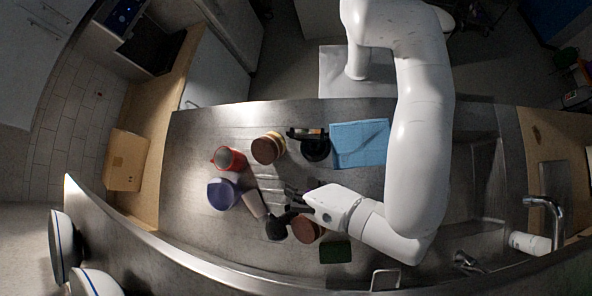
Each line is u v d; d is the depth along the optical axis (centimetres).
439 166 13.5
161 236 59.0
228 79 132.6
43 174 36.9
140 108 89.8
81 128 61.3
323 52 86.8
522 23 108.5
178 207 64.5
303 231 43.5
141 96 93.1
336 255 44.4
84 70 59.0
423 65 17.4
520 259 23.0
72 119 55.2
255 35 160.4
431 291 7.1
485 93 116.6
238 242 55.1
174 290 10.0
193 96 96.9
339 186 37.2
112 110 83.2
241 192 59.1
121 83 88.0
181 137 72.6
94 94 68.1
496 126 41.1
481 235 34.6
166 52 89.7
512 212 31.9
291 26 190.0
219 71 120.5
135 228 14.0
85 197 17.6
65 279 9.5
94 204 16.1
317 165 55.5
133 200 73.7
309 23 154.9
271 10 187.4
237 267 49.6
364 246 45.8
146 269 11.2
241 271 47.2
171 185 68.1
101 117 75.1
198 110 73.6
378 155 51.5
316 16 145.9
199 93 101.9
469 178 55.9
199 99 102.3
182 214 63.2
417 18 17.0
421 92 17.7
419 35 17.2
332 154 55.1
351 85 78.9
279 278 45.6
